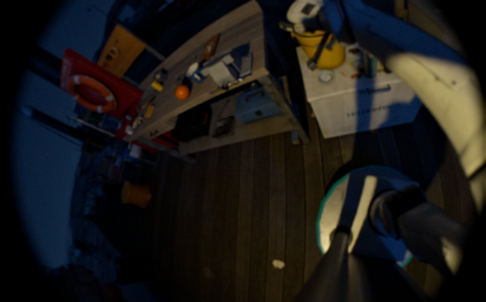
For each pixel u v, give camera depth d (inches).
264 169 56.20
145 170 105.91
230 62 21.56
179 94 30.95
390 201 11.62
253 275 44.57
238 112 48.45
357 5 5.95
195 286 53.44
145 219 87.60
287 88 49.35
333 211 31.62
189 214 68.09
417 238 6.55
